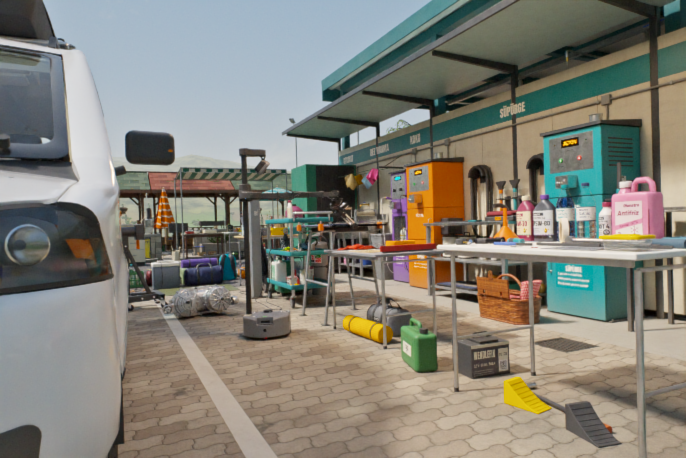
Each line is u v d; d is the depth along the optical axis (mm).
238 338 3642
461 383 2475
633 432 1854
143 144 1962
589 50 7175
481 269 5719
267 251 5548
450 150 6167
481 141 5646
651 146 3872
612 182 3810
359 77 8607
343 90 9212
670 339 3213
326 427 1989
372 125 7814
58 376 1017
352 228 4102
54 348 1016
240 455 1769
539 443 1788
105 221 1222
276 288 5895
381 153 7741
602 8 3866
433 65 5190
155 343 3566
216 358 3100
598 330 3531
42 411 982
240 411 2189
